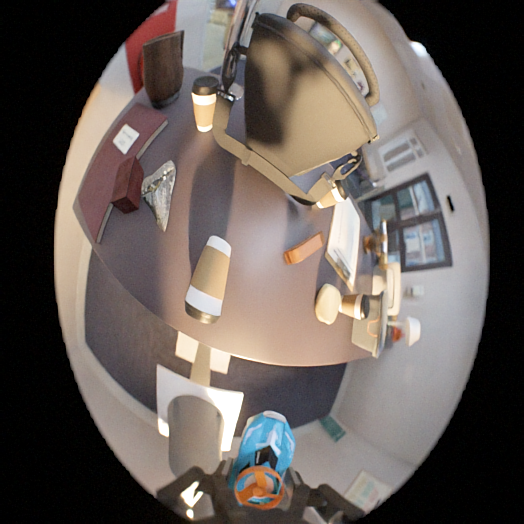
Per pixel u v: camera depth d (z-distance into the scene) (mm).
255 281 250
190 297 145
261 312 249
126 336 481
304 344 293
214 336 200
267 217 276
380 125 1927
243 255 243
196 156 209
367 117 89
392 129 1715
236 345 217
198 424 175
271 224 279
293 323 282
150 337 637
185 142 195
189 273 192
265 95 121
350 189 2374
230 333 215
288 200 309
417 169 1146
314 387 1402
